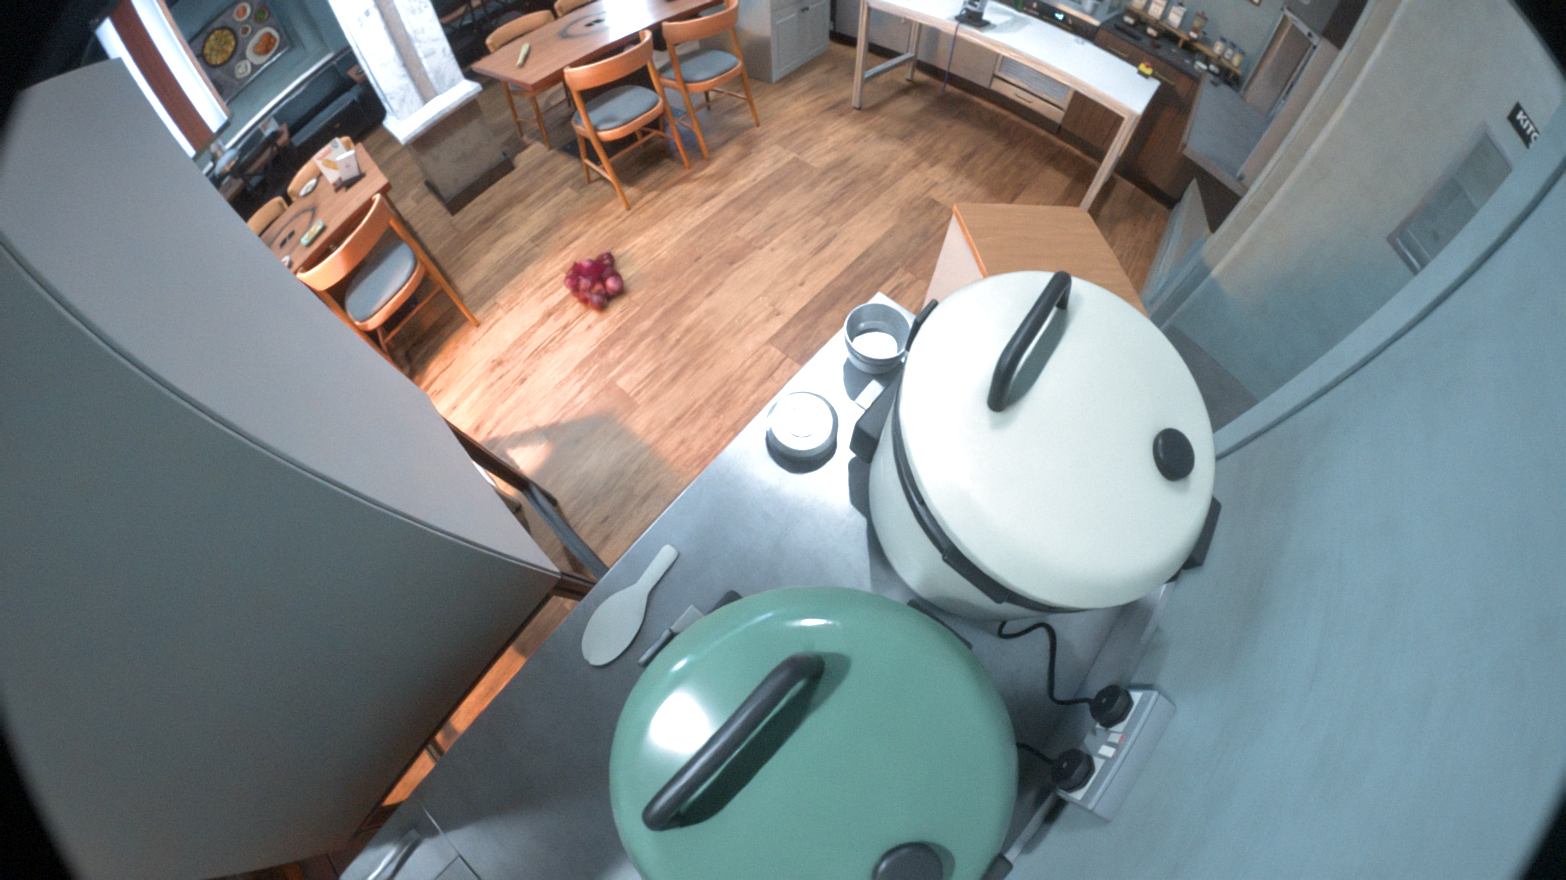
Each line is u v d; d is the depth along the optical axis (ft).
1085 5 5.801
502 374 6.003
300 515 0.955
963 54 8.273
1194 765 0.957
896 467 1.512
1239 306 3.904
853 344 2.483
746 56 8.687
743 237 6.933
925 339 1.427
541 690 1.871
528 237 7.124
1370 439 0.909
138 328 0.386
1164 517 1.118
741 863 0.788
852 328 2.467
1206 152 3.577
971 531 1.199
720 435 5.617
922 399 1.327
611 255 6.573
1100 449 1.172
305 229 4.311
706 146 7.990
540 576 2.399
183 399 0.519
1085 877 0.970
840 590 1.163
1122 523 1.112
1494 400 0.357
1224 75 5.677
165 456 0.490
